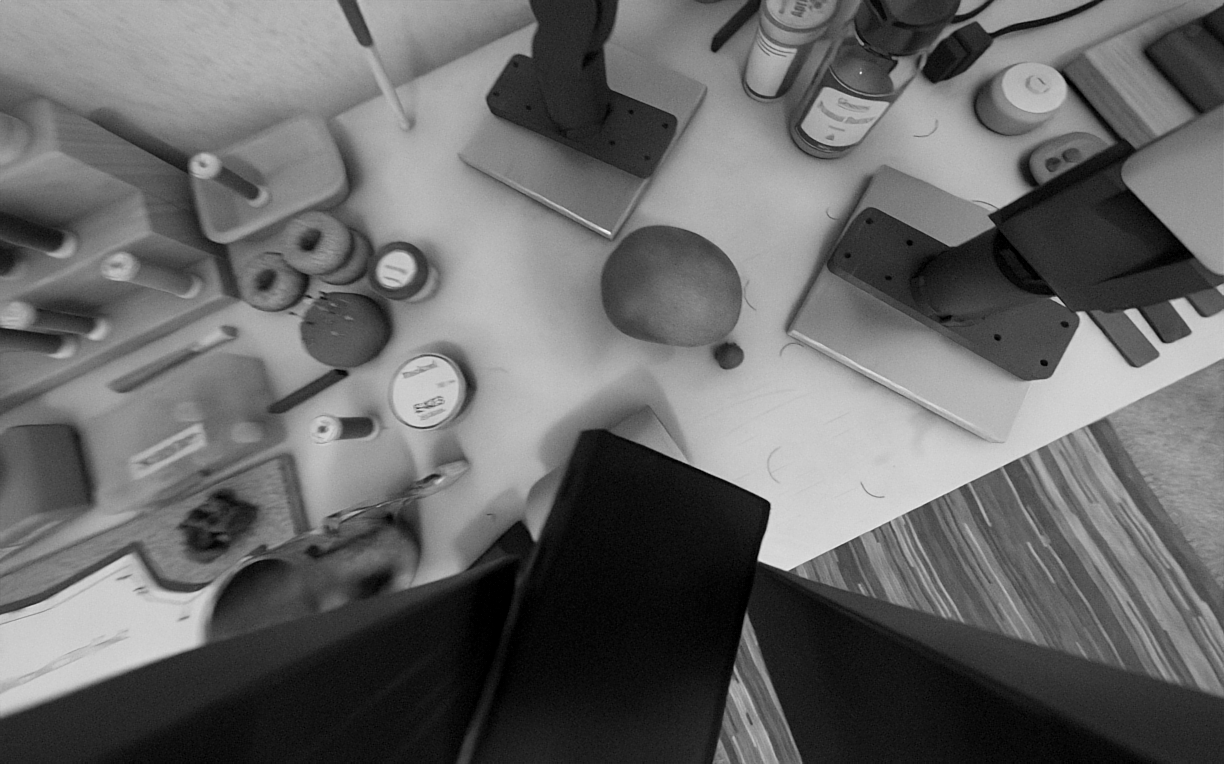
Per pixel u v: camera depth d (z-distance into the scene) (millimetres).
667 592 70
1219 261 127
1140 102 283
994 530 921
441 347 311
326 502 296
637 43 349
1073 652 867
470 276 321
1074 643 870
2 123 241
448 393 280
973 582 905
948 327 262
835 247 294
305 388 299
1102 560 894
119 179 279
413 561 266
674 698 66
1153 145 130
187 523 272
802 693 60
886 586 916
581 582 66
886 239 276
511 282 317
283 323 325
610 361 300
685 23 349
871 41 227
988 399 262
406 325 317
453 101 352
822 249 303
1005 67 319
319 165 346
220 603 200
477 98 351
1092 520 910
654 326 237
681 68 341
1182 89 279
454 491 291
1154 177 129
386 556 237
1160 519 900
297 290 317
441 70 359
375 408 306
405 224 334
